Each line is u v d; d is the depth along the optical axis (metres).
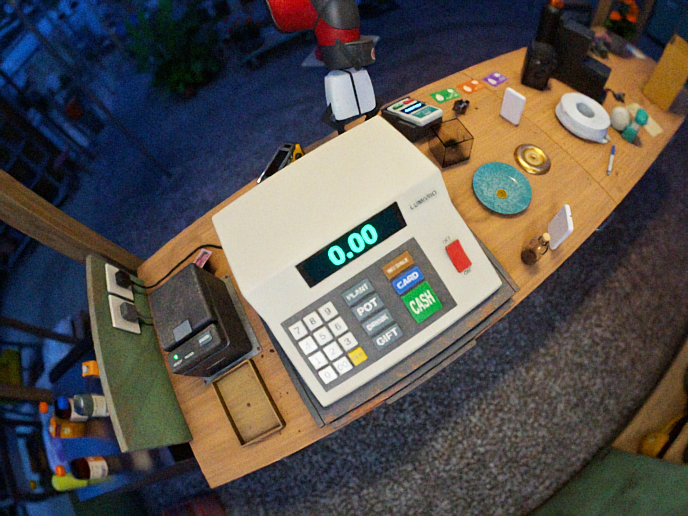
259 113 2.294
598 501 0.666
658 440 0.760
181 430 0.521
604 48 0.654
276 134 2.137
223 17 2.501
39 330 1.217
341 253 0.419
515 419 1.184
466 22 2.460
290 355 0.421
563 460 1.040
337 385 0.417
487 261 0.437
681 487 0.373
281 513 1.182
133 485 0.642
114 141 2.813
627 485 0.610
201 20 2.543
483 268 0.436
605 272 1.335
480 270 0.435
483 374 1.300
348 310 0.428
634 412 1.001
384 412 1.324
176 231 1.976
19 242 2.471
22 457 1.455
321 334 0.419
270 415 0.536
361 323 0.426
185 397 0.579
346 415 0.440
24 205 0.383
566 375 1.205
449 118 0.740
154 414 0.478
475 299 0.431
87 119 2.822
